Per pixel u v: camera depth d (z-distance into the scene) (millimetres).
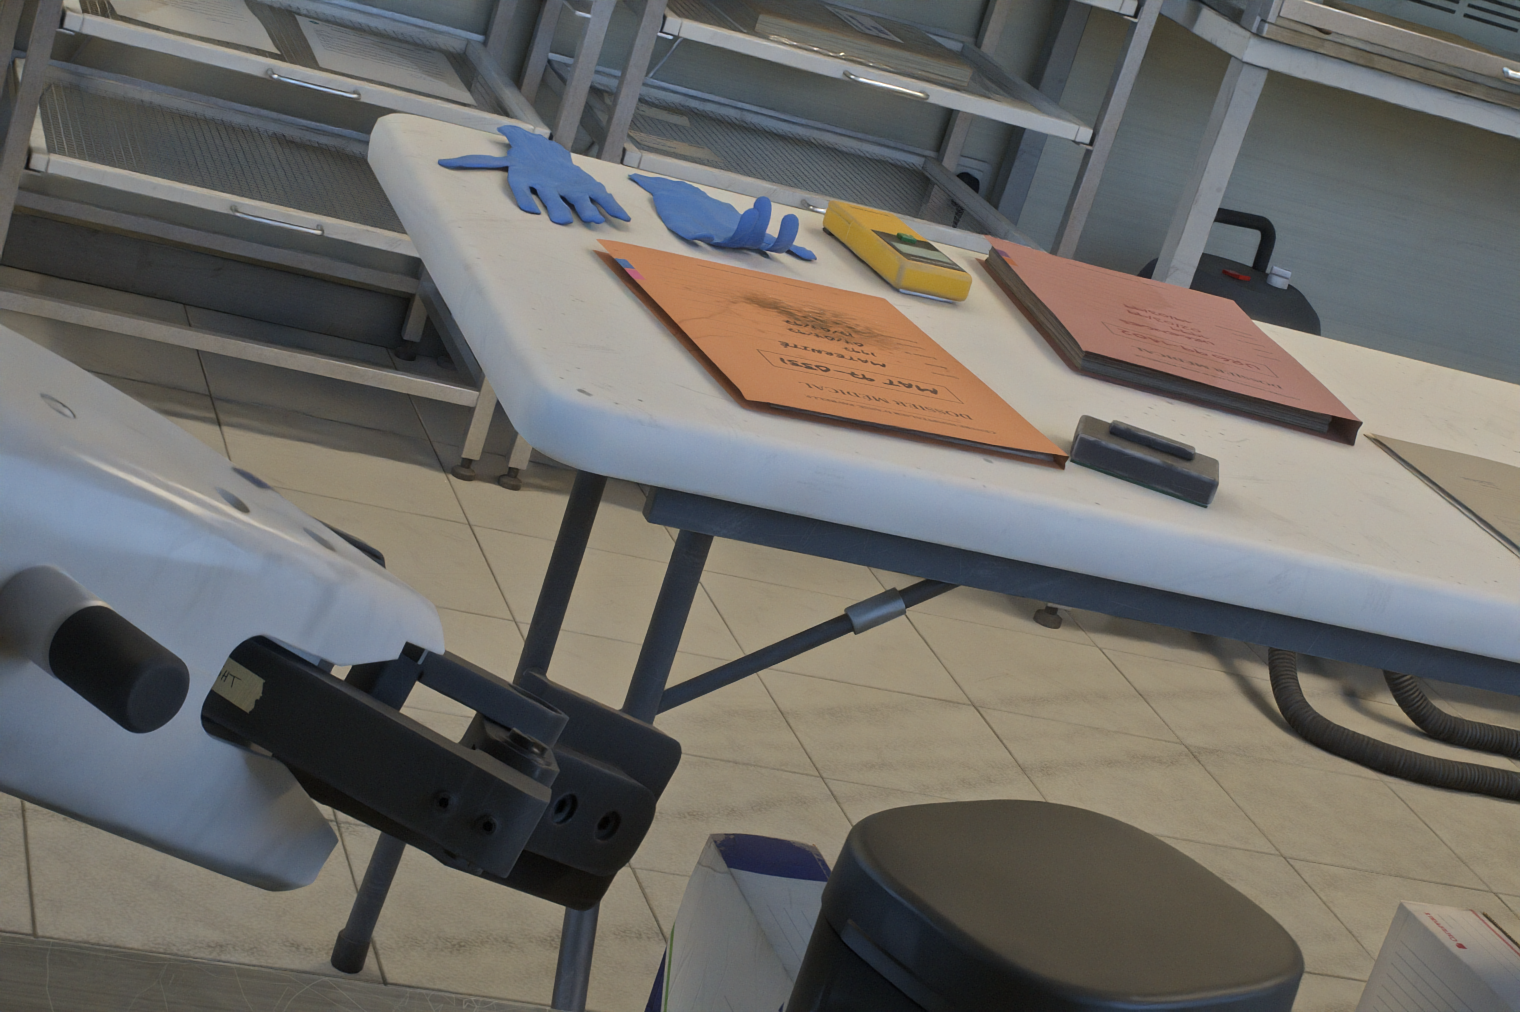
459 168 2245
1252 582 1937
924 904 442
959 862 460
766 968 2294
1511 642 2012
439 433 4084
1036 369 2211
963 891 450
